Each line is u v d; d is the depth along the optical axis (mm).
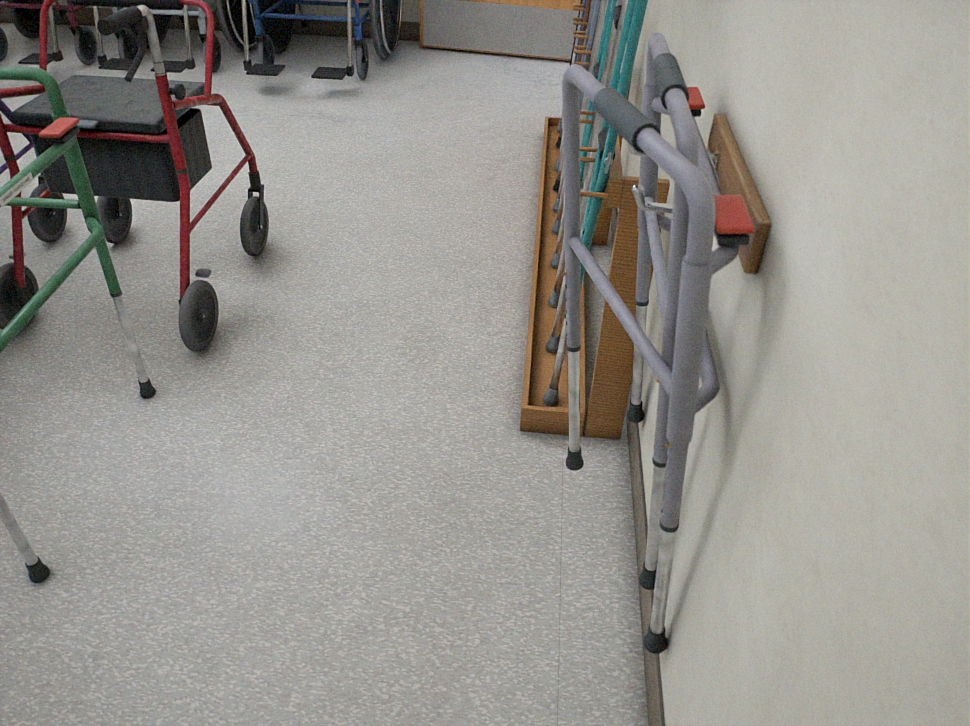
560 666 1341
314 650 1346
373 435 1780
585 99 2032
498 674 1325
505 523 1591
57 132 1315
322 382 1921
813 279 707
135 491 1616
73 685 1271
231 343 2031
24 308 1279
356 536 1549
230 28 3754
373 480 1670
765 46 920
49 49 3975
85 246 1448
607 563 1520
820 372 672
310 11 4211
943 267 479
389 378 1944
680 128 830
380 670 1322
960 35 475
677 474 947
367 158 2987
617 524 1600
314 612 1407
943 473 460
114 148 1869
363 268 2350
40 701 1245
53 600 1398
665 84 932
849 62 655
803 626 659
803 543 677
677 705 1096
